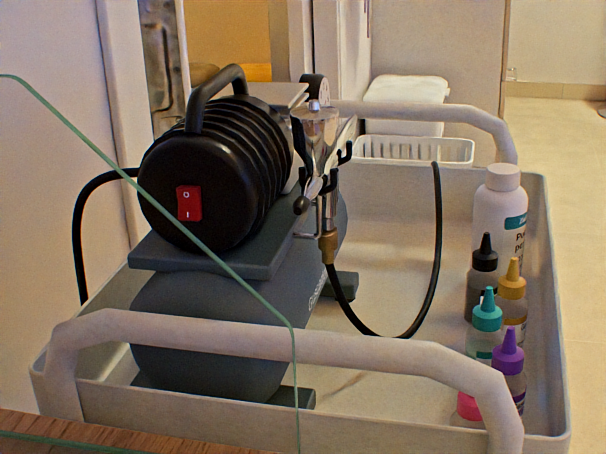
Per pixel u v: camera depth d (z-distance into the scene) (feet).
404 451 1.330
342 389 1.713
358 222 2.502
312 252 1.712
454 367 1.161
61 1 2.212
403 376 1.746
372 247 2.337
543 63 11.439
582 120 10.592
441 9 7.559
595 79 11.343
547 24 11.164
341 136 1.643
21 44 2.038
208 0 7.943
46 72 2.172
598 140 9.813
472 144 6.960
